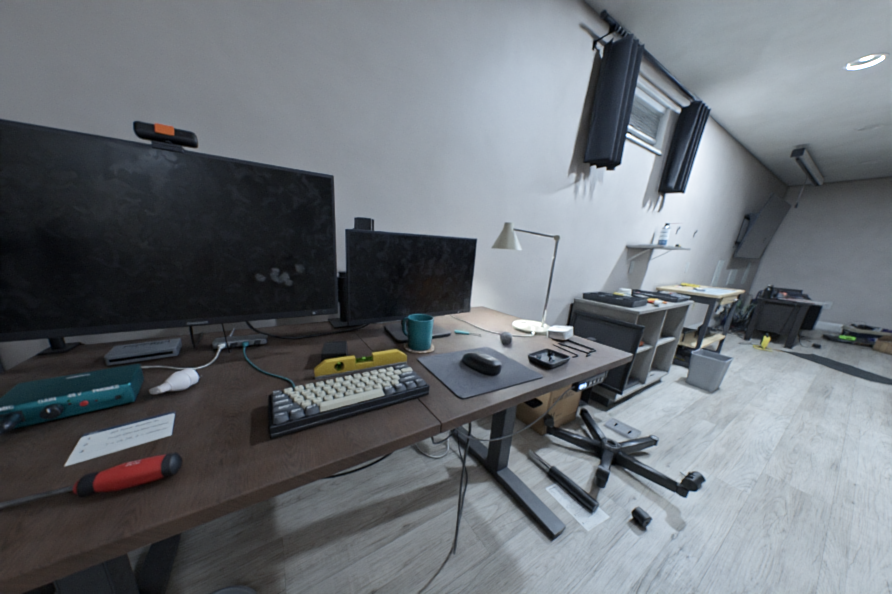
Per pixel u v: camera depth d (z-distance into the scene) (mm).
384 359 680
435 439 1467
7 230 435
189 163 523
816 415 1896
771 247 4738
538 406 1430
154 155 497
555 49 1369
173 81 735
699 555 963
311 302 703
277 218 619
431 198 1217
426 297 944
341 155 988
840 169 3627
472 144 1257
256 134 851
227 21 759
